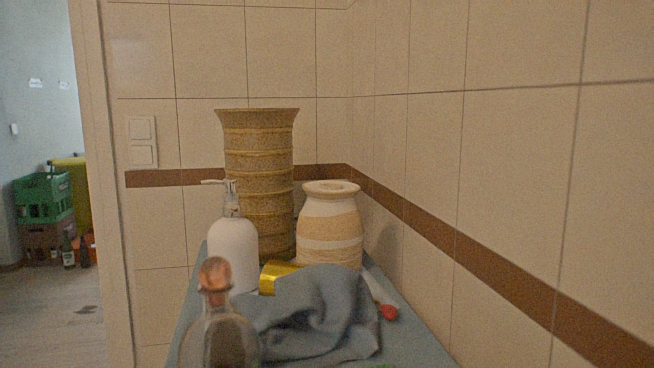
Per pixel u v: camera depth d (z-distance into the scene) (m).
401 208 0.806
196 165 1.170
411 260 0.769
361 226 0.741
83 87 1.076
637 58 0.312
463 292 0.584
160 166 1.153
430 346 0.528
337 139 1.229
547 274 0.416
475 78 0.531
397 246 0.839
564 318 0.395
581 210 0.370
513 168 0.463
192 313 0.616
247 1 1.114
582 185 0.368
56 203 3.133
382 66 0.885
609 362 0.347
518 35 0.445
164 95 1.121
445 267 0.635
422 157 0.702
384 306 0.589
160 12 1.081
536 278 0.431
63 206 3.204
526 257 0.447
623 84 0.324
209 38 1.114
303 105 1.193
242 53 1.137
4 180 2.962
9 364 1.946
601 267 0.352
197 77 1.127
